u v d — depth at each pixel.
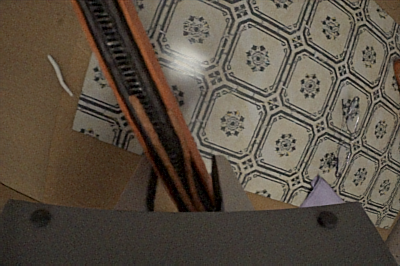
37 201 0.379
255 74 0.374
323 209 0.073
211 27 0.348
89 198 0.391
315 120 0.408
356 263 0.055
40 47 0.320
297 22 0.362
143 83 0.101
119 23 0.091
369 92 0.411
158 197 0.406
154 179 0.121
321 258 0.057
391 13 0.381
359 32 0.379
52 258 0.052
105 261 0.054
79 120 0.355
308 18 0.363
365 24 0.377
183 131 0.121
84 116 0.354
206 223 0.068
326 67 0.387
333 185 0.449
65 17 0.316
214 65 0.363
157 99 0.105
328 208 0.073
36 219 0.060
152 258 0.057
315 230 0.066
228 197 0.109
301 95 0.393
